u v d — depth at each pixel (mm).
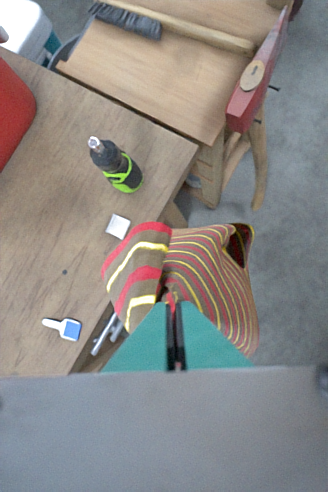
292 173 1391
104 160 422
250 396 73
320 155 1387
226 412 69
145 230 202
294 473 56
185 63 696
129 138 578
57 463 61
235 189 1416
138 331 133
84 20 1697
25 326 544
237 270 371
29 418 72
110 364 113
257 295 1323
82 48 743
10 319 550
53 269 555
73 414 72
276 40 609
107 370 110
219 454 60
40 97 621
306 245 1330
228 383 77
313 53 1475
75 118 601
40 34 1312
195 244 279
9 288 560
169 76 696
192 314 143
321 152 1389
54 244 563
